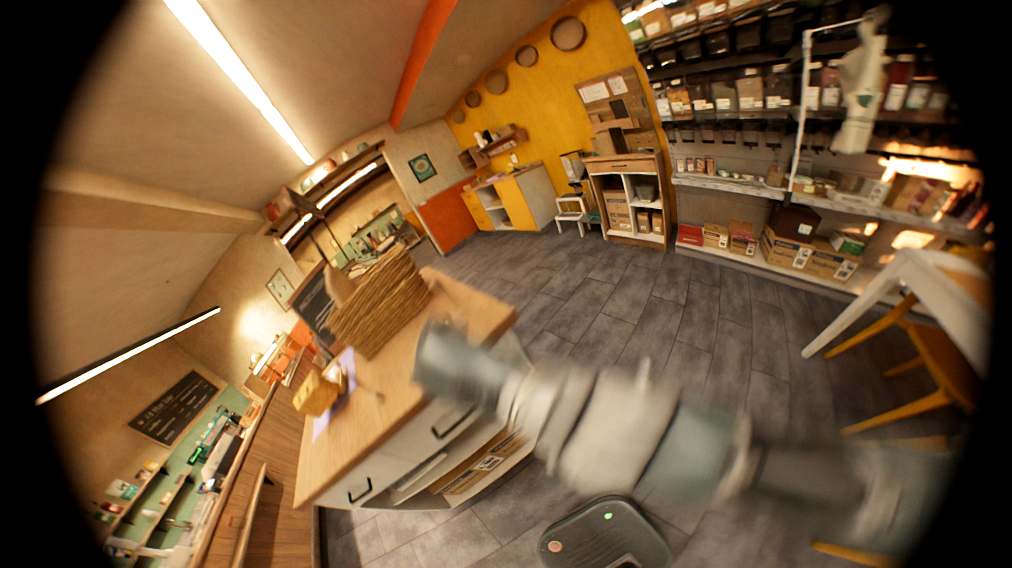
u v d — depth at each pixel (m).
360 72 0.636
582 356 1.134
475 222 3.766
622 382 0.100
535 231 2.690
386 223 5.546
